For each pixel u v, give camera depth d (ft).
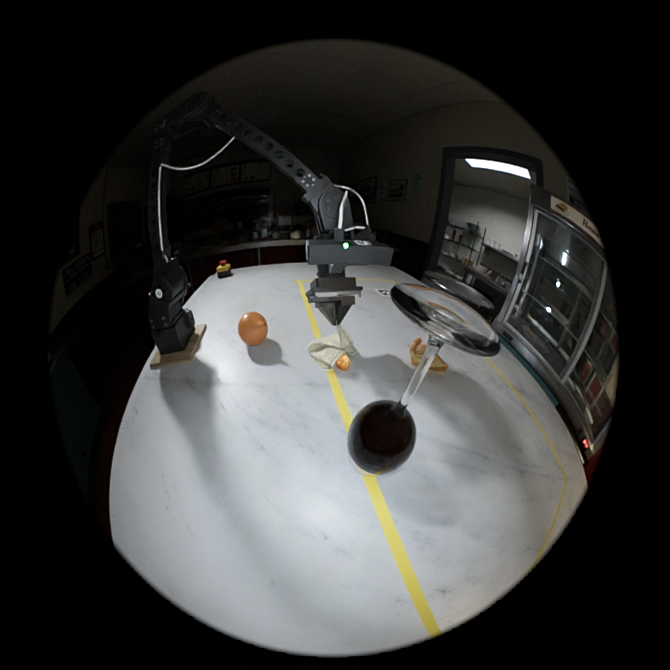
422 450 0.750
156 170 0.294
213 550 0.278
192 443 0.626
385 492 0.597
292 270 2.861
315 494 0.582
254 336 1.144
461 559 0.252
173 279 0.810
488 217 6.525
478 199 6.596
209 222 13.671
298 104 2.590
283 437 0.770
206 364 1.050
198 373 0.976
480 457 0.667
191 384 0.897
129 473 0.306
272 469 0.641
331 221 0.871
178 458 0.537
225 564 0.247
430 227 4.389
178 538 0.235
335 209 0.831
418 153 3.413
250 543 0.365
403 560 0.338
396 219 5.755
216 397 0.871
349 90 1.745
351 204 8.709
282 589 0.226
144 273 2.993
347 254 0.685
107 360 2.866
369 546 0.410
